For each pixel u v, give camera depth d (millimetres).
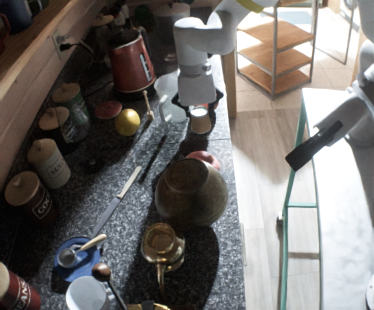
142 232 721
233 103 2216
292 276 1453
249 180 1913
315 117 925
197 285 616
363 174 753
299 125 1129
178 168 646
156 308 432
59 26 1108
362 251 609
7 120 785
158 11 1269
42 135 951
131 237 714
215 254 661
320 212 700
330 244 638
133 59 982
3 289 489
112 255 686
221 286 607
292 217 1692
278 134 2151
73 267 665
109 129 993
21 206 668
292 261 1511
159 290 616
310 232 1608
